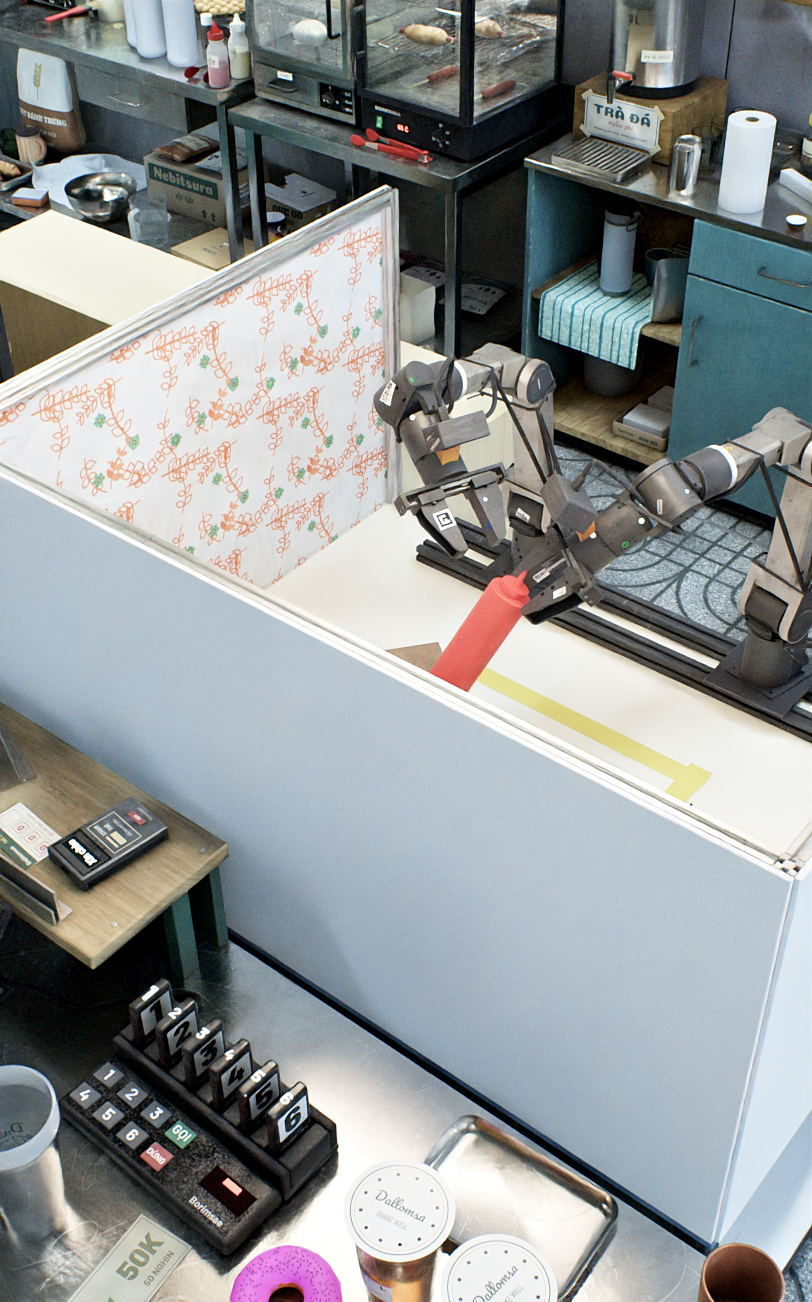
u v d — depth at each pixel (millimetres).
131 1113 1582
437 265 4633
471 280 4555
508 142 3946
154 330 2032
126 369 2048
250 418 2295
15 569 1831
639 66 3701
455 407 3013
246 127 4128
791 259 3488
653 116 3717
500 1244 1327
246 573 2442
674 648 2375
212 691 1689
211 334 2153
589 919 1466
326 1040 1681
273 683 1603
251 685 1632
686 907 1365
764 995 1360
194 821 1874
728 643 2342
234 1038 1685
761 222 3519
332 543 2597
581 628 2394
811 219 3528
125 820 1697
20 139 5254
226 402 2237
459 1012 1709
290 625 1529
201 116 4310
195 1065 1562
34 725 1847
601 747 2209
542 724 2248
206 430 2226
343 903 1747
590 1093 1624
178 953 1718
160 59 4331
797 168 3748
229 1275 1477
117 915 1620
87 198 5039
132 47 4409
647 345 4416
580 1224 1509
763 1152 1622
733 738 2220
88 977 1751
